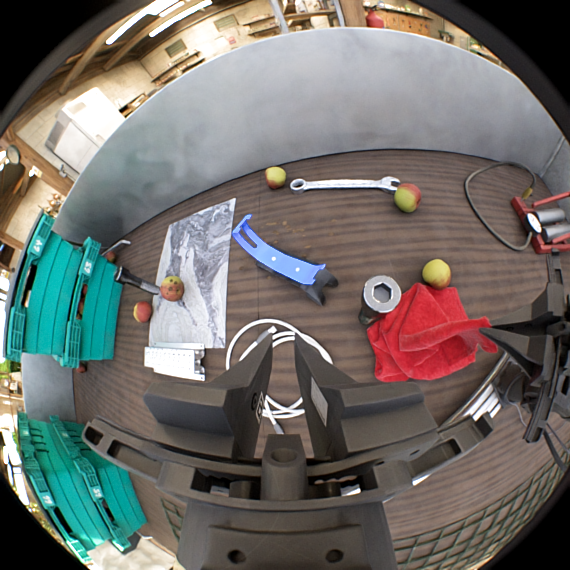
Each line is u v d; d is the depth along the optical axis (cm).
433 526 11.1
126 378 41.3
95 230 54.4
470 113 18.7
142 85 166.6
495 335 10.1
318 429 6.7
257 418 7.9
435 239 30.1
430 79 15.5
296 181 41.2
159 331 41.4
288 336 32.9
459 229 28.9
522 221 22.4
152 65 144.0
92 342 37.9
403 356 24.2
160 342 39.7
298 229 38.6
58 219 38.3
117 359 44.6
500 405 15.4
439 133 29.3
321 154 43.2
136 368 40.9
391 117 29.3
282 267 34.2
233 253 41.4
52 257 25.1
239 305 37.2
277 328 33.8
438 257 29.1
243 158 43.1
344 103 28.0
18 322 13.2
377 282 18.0
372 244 33.5
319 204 39.2
